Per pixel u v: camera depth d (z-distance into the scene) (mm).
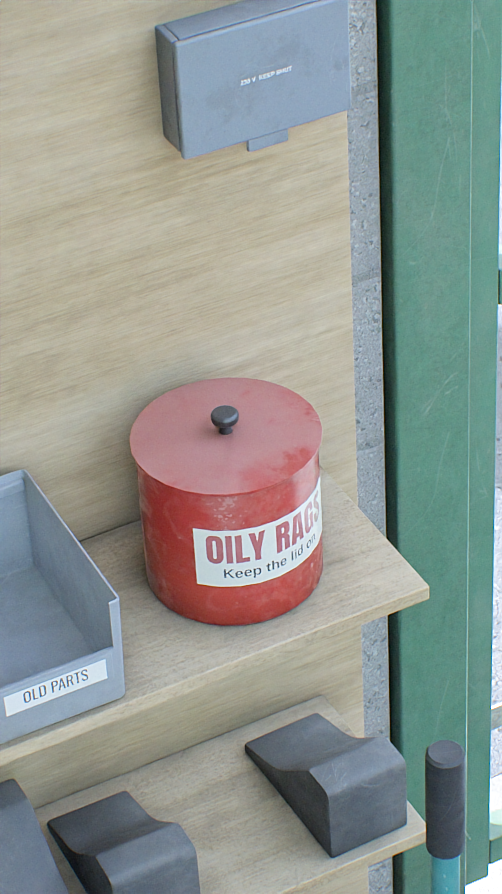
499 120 2573
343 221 2446
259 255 2418
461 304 2621
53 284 2317
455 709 2983
